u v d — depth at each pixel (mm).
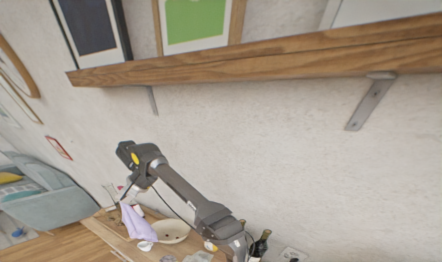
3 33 616
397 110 228
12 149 2787
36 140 1562
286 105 293
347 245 436
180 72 283
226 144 421
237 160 437
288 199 436
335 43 172
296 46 189
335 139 289
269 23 236
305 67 197
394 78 206
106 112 611
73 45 406
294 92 274
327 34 171
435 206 279
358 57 171
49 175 1699
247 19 245
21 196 1773
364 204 339
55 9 367
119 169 935
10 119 1474
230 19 225
